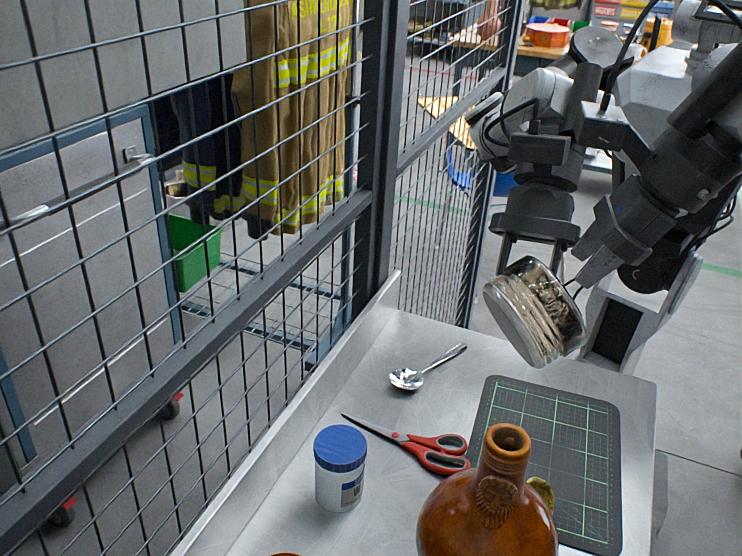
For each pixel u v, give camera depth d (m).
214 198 1.967
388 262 1.145
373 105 0.929
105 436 0.536
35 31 0.411
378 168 0.998
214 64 0.594
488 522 0.625
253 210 1.904
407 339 1.146
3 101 0.402
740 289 3.091
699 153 0.640
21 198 1.340
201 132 1.840
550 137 0.741
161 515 1.835
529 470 0.894
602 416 0.995
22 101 0.415
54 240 1.447
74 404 1.650
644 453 0.936
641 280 1.330
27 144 0.404
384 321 1.161
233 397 2.269
